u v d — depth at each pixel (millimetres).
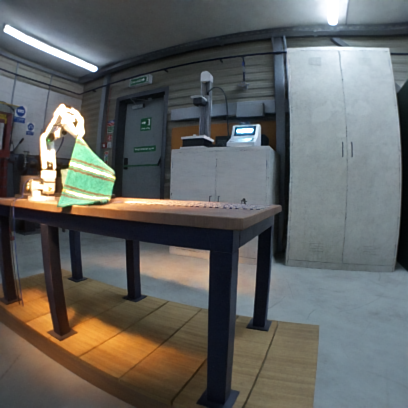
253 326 987
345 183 2065
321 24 2447
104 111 3852
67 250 2443
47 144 866
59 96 3701
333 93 2063
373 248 1978
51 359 758
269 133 2935
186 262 2338
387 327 1040
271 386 617
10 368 674
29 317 852
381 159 1933
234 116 3117
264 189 2263
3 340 806
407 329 987
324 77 2083
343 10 2109
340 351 910
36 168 3153
